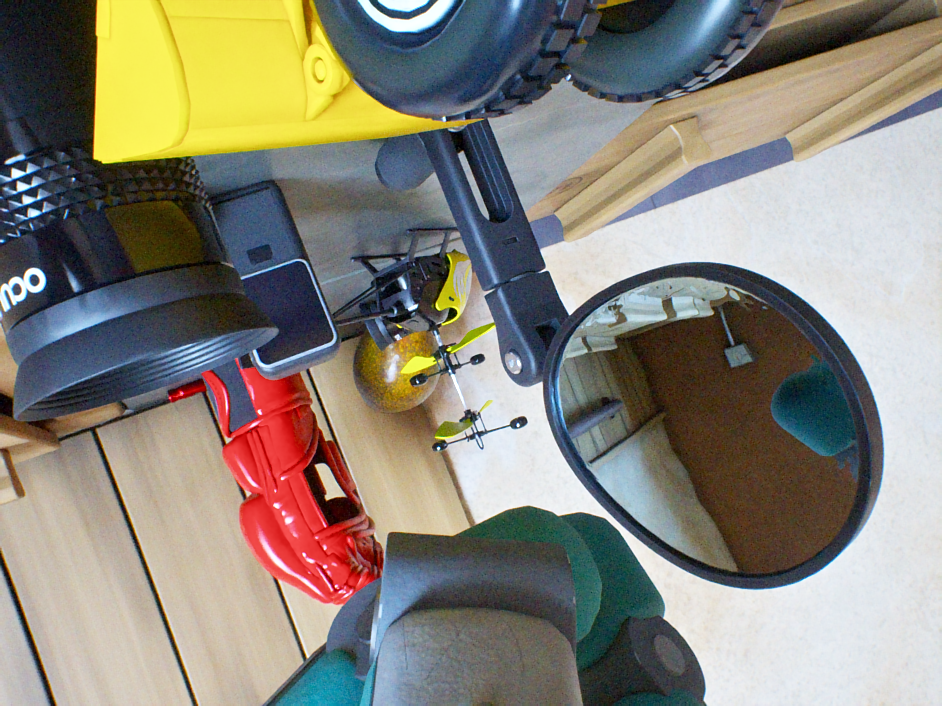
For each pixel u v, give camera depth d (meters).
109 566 0.729
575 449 0.219
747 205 1.010
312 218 0.340
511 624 0.072
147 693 0.723
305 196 0.307
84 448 0.738
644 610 0.139
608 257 0.941
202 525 0.756
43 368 0.120
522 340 0.237
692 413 0.188
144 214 0.125
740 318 0.175
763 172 1.025
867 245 1.055
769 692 0.914
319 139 0.122
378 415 0.820
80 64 0.127
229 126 0.103
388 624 0.074
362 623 0.116
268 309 0.264
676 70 0.096
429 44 0.074
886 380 1.030
